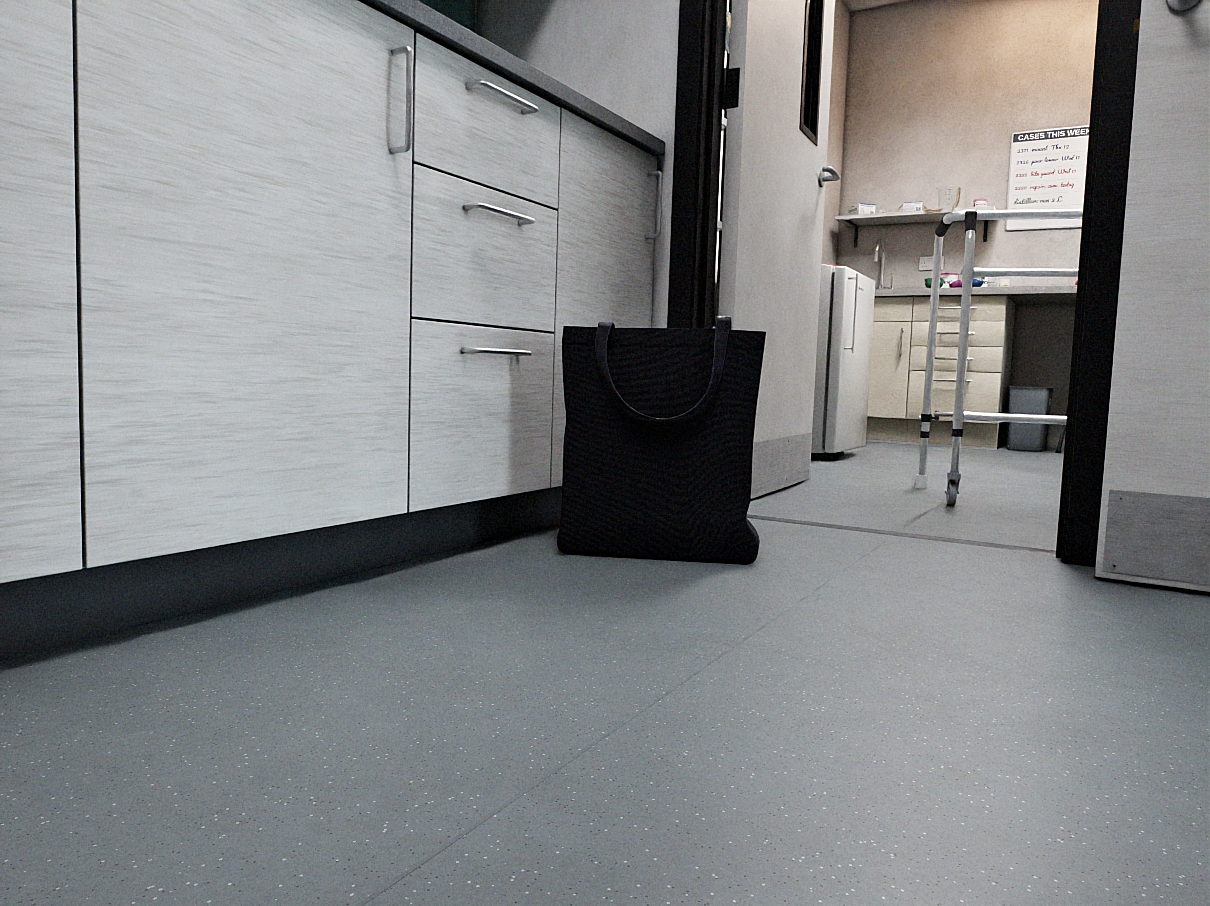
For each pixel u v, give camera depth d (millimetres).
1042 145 4943
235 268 1092
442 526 1585
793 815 669
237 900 538
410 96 1286
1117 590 1465
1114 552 1511
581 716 849
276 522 1177
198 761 724
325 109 1197
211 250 1061
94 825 618
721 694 921
